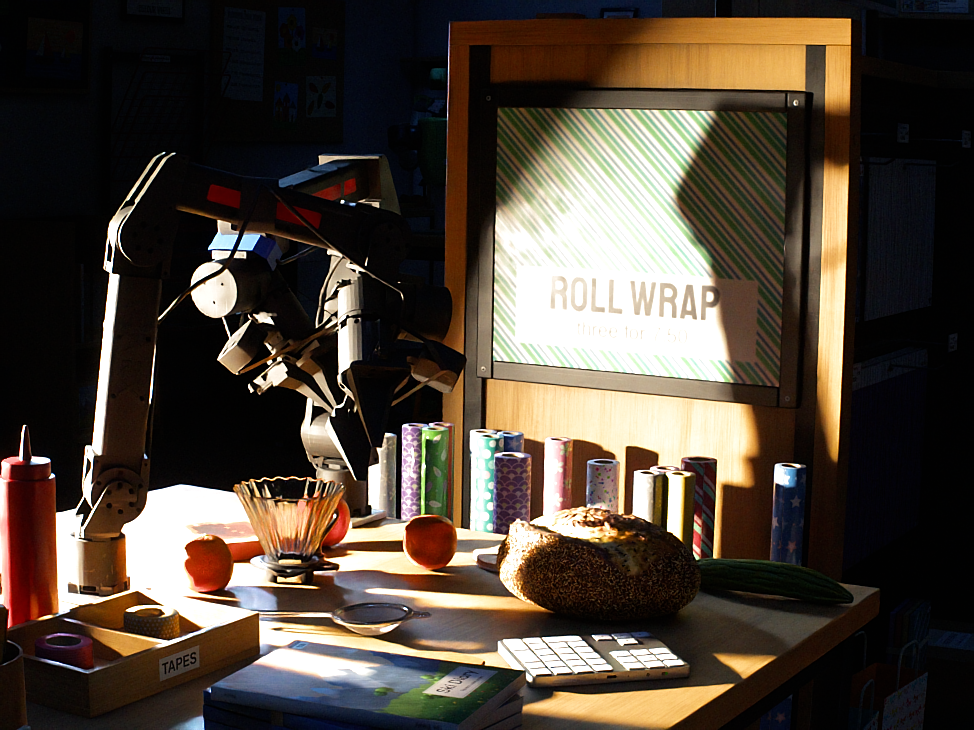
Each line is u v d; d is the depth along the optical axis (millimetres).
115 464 1739
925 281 3330
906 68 3202
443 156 7523
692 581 1728
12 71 6547
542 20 2426
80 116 6936
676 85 2343
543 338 2478
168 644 1474
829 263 2245
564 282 2450
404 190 9025
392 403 1825
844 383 2263
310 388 1938
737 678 1541
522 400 2523
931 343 3124
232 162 7810
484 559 1940
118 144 7151
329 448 2122
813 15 7491
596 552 1707
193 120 7549
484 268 2514
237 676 1366
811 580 1792
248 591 1816
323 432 2120
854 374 2622
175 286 7554
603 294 2420
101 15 6974
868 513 3136
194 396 7730
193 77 7518
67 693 1396
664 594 1707
